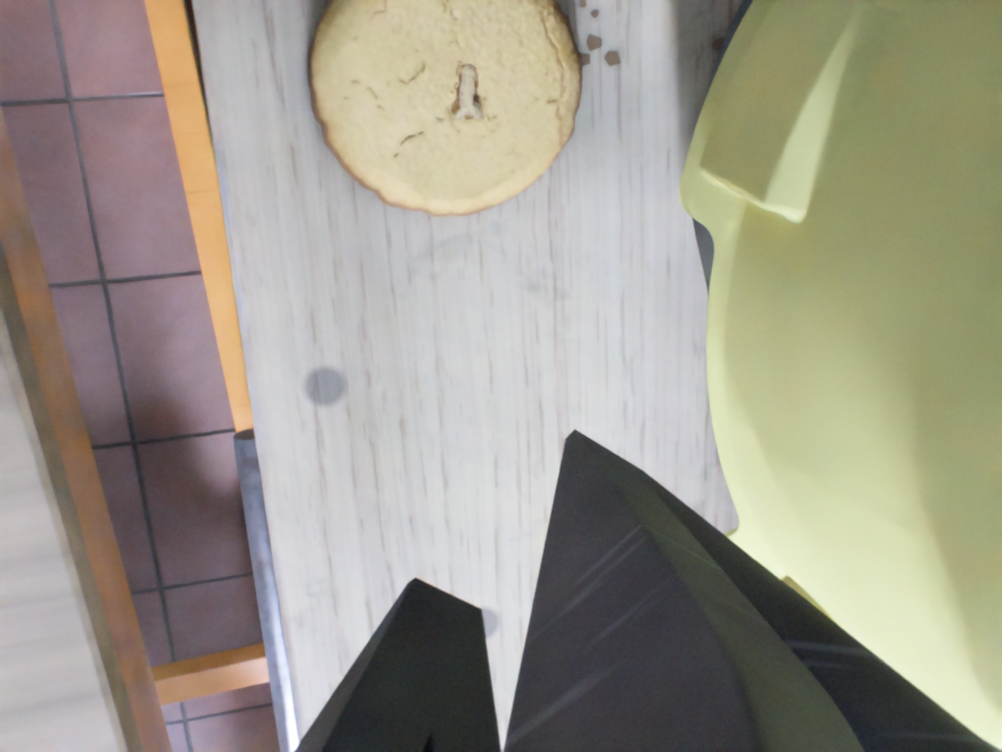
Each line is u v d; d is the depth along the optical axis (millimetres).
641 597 55
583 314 264
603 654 54
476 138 232
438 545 273
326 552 266
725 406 238
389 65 222
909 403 174
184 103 923
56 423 227
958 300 164
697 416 282
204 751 1285
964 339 163
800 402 203
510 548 279
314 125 232
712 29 249
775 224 205
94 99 1029
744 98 208
